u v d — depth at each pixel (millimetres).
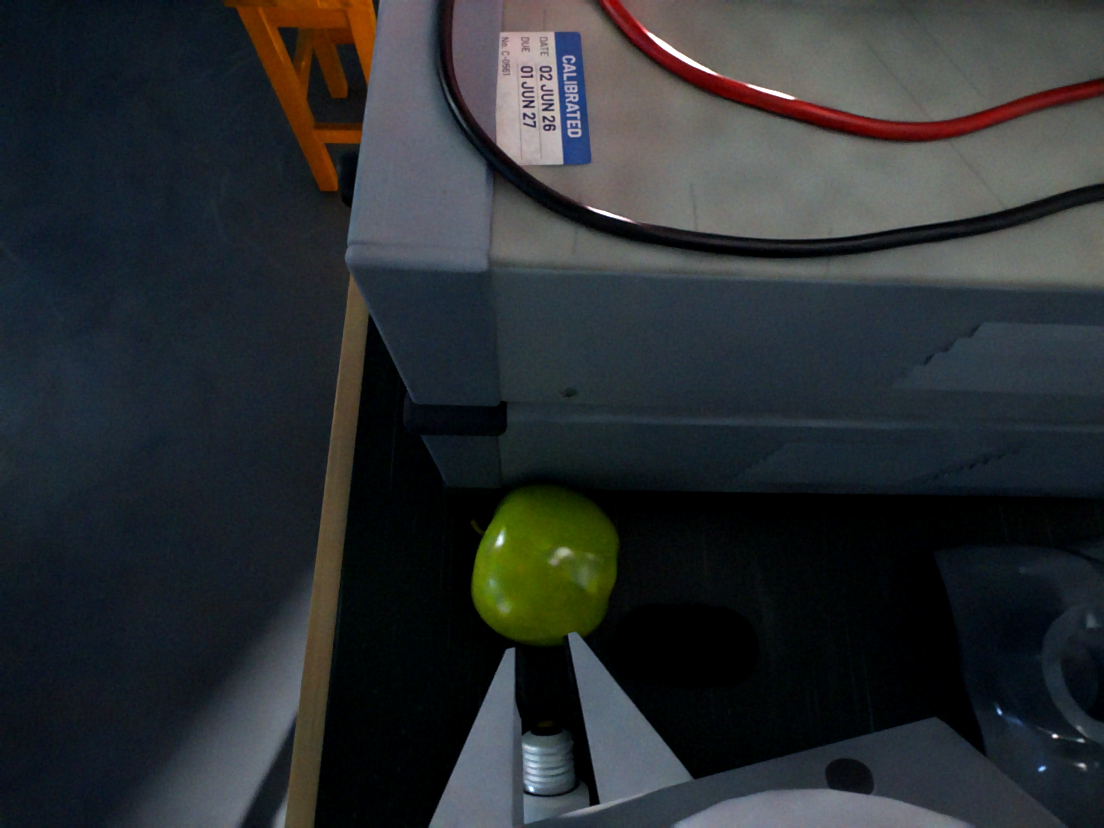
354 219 133
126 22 1424
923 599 351
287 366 1181
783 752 325
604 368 185
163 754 977
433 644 335
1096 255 138
